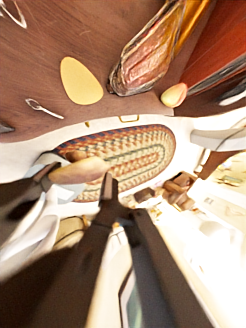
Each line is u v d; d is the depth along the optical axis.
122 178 1.255
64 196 0.616
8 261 0.883
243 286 1.761
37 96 0.141
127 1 0.151
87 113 0.210
